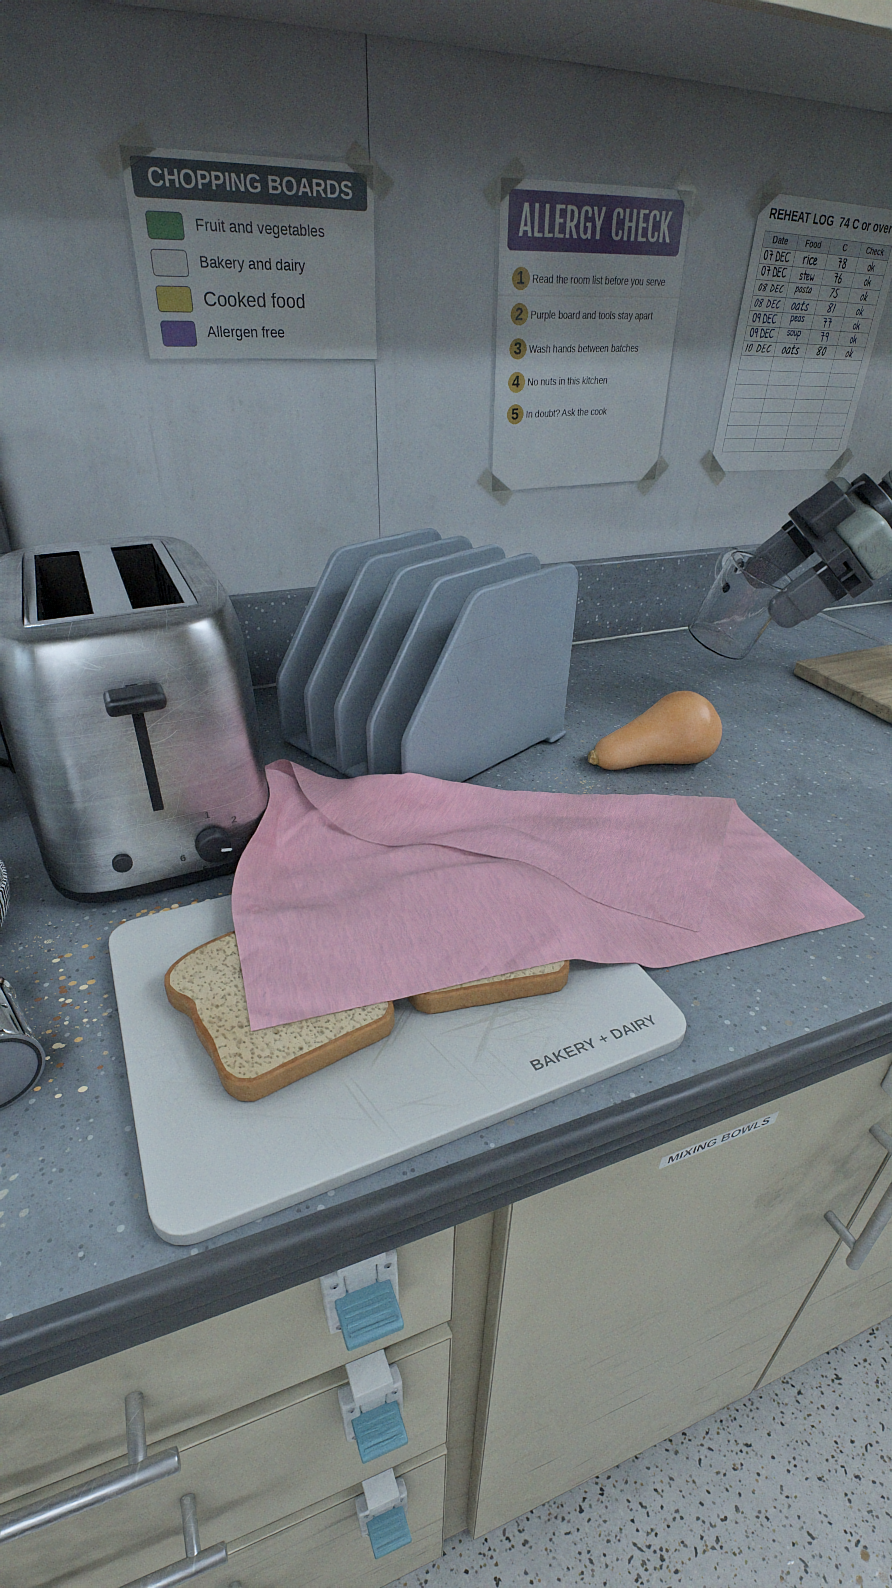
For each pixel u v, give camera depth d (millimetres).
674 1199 549
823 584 679
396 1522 628
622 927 526
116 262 638
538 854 578
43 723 461
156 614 484
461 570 639
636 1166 499
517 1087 407
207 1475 503
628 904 546
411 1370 534
